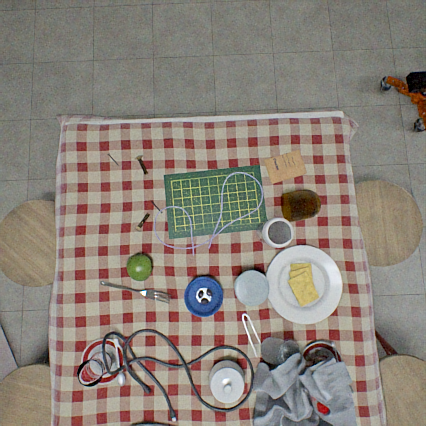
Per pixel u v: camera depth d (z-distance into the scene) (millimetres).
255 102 1696
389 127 1670
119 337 821
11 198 1633
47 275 1132
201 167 883
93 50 1746
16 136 1680
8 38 1760
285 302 818
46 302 1558
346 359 804
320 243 849
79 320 822
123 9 1780
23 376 1085
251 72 1720
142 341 820
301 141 888
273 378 715
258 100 1697
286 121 896
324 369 695
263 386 736
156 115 1690
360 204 1159
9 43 1756
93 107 1699
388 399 1065
